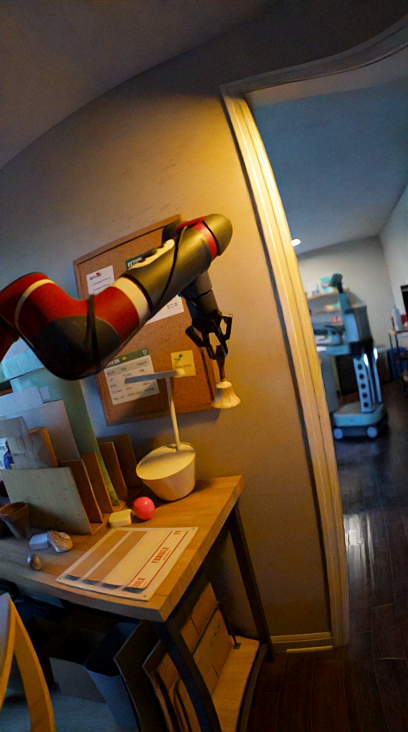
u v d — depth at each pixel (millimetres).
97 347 520
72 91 1040
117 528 910
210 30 922
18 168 1297
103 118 1138
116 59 953
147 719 747
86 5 781
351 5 825
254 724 900
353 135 1972
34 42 831
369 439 3552
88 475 1020
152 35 894
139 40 900
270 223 1017
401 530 1845
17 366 913
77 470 951
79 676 928
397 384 5085
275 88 957
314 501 1099
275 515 1144
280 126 1811
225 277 1090
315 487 1093
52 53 867
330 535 1086
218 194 1060
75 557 772
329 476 1062
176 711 708
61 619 1427
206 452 1184
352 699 899
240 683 929
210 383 1133
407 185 3096
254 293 1071
